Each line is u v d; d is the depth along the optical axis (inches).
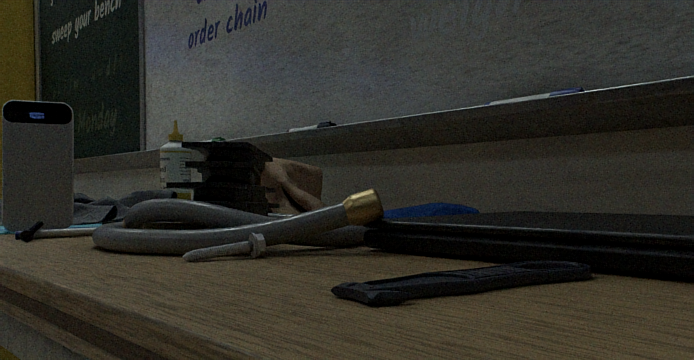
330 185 44.87
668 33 26.63
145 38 69.32
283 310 9.12
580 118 28.13
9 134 28.06
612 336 7.54
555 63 30.52
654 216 19.15
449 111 32.39
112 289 11.39
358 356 6.60
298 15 47.12
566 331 7.76
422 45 37.27
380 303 9.37
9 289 14.57
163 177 48.19
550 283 11.60
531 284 11.40
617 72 28.20
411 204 38.60
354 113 42.03
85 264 15.38
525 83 31.78
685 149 26.57
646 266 12.21
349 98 42.45
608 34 28.55
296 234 16.78
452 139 34.82
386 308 9.20
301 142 43.65
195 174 61.29
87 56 83.85
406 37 38.31
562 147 30.78
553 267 12.97
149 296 10.54
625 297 10.19
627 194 28.35
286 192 35.56
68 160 28.96
